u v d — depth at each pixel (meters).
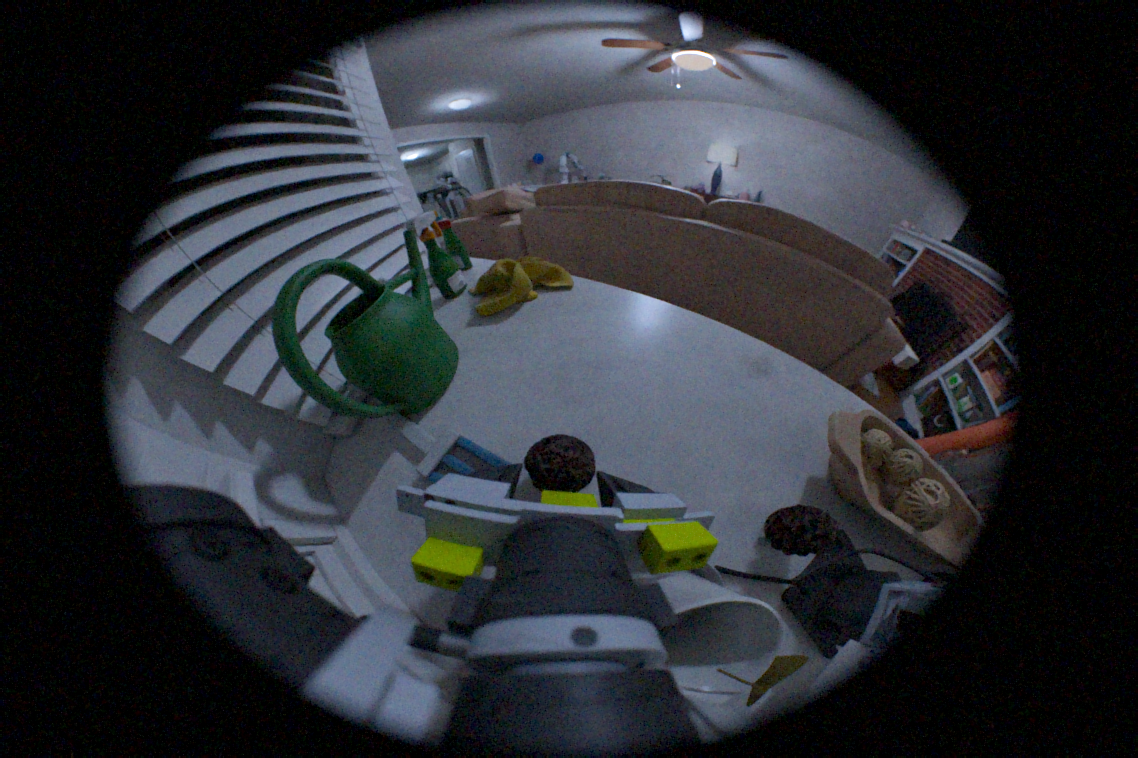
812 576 0.083
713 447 0.210
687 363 0.287
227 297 0.071
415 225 0.281
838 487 0.135
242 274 0.081
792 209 1.464
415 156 2.524
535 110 1.510
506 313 0.390
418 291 0.296
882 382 0.755
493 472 0.143
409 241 0.262
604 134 1.878
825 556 0.092
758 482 0.177
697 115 1.005
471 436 0.242
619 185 0.663
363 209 0.243
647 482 0.197
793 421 0.212
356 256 0.270
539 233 0.965
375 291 0.201
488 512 0.091
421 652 0.065
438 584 0.058
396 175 0.333
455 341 0.352
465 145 2.473
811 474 0.165
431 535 0.079
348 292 0.268
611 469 0.209
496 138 2.130
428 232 0.315
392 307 0.194
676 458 0.209
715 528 0.156
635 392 0.264
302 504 0.136
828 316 0.507
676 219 0.610
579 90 0.918
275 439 0.148
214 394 0.077
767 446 0.200
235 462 0.086
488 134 1.975
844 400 0.214
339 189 0.173
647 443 0.223
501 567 0.057
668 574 0.108
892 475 0.096
